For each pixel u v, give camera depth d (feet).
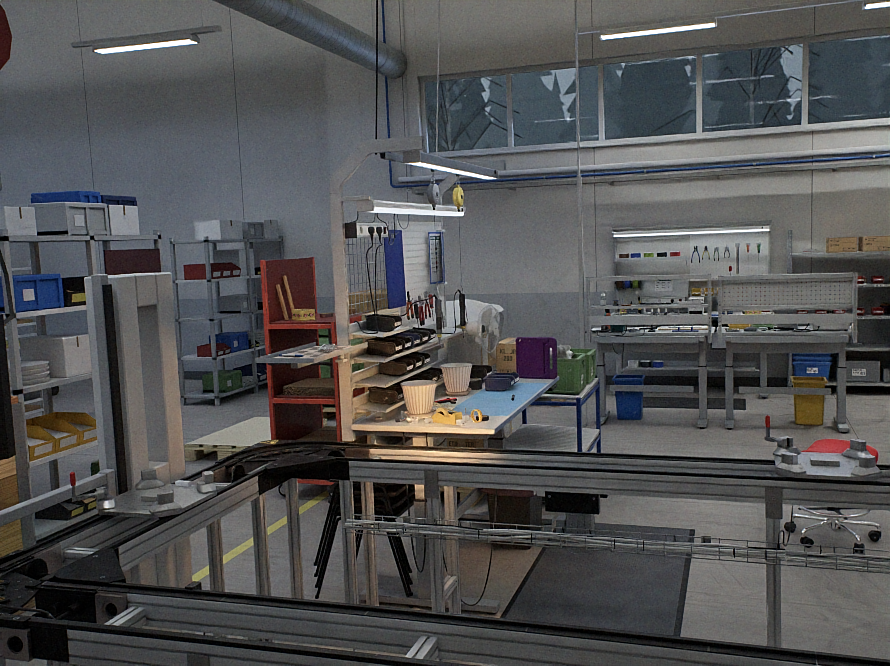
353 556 12.972
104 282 11.274
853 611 14.080
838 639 13.153
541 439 20.790
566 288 35.791
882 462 22.718
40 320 20.312
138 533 9.779
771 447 24.630
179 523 10.510
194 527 10.772
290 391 21.246
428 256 18.132
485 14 35.541
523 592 15.144
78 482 10.930
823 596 14.671
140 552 9.813
